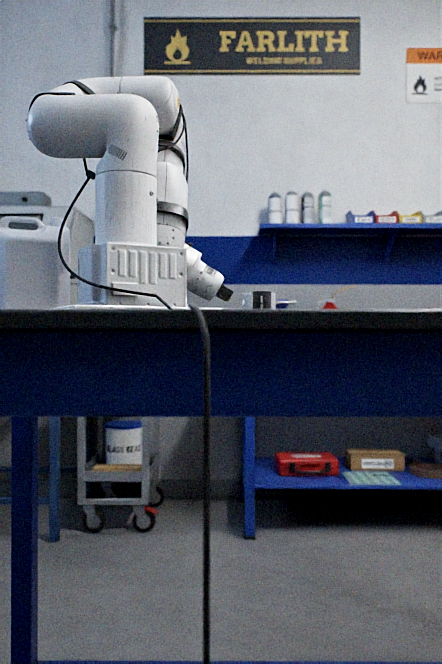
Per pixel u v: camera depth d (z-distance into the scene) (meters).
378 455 2.630
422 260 2.948
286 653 1.535
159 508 2.793
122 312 0.352
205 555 0.325
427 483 2.412
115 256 0.685
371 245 2.950
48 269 1.022
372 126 2.951
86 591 1.900
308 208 2.827
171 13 2.957
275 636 1.620
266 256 2.952
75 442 2.954
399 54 2.951
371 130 2.951
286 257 2.951
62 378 0.394
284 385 0.393
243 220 2.953
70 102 0.743
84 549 2.267
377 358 0.393
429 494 2.940
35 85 2.959
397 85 2.951
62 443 2.954
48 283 1.022
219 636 1.620
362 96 2.952
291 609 1.778
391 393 0.393
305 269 2.951
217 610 1.771
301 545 2.311
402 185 2.950
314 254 2.951
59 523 2.370
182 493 2.945
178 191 0.919
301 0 2.954
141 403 0.394
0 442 2.955
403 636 1.621
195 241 2.953
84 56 2.958
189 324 0.352
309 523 2.576
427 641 1.595
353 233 2.896
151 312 0.352
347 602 1.824
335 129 2.952
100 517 2.447
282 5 2.954
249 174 2.953
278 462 2.561
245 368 0.394
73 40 2.958
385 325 0.352
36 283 1.015
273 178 2.952
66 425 2.954
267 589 1.916
